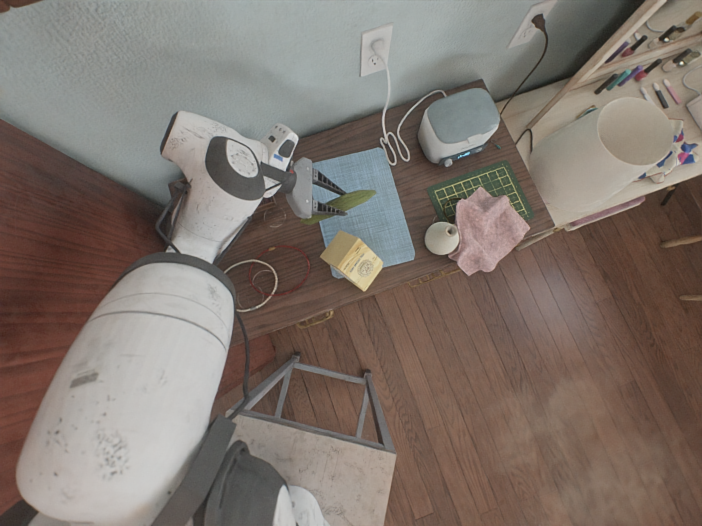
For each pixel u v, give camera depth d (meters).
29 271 0.446
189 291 0.244
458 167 0.806
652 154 0.714
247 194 0.404
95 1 0.409
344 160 0.808
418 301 1.659
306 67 0.637
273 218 0.784
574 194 0.772
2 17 0.391
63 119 0.555
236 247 0.771
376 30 0.604
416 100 0.840
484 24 0.699
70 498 0.160
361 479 0.676
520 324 1.636
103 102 0.551
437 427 1.551
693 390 1.576
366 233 0.774
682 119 0.981
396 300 1.660
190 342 0.221
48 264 0.479
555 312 1.646
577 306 1.651
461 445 1.536
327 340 1.625
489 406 1.567
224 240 0.460
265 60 0.587
